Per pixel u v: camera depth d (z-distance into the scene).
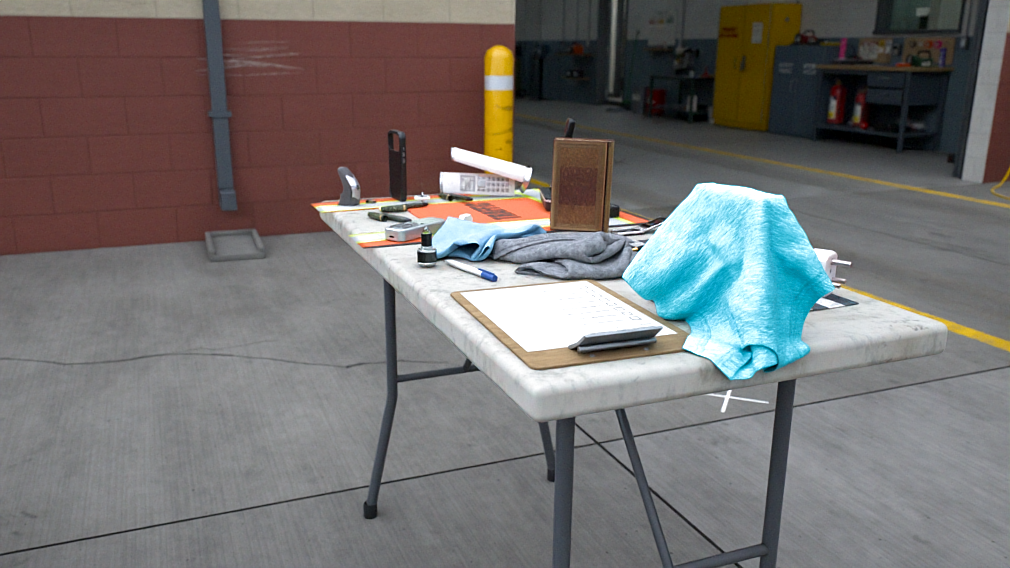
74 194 4.562
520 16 18.986
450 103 5.225
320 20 4.813
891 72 9.134
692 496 2.130
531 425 2.524
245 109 4.782
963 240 5.008
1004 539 1.952
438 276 1.317
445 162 5.309
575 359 0.961
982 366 3.018
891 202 6.233
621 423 1.328
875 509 2.076
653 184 6.982
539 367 0.936
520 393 0.925
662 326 1.075
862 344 1.055
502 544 1.920
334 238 4.953
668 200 6.255
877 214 5.778
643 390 0.942
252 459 2.306
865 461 2.317
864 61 9.841
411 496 2.122
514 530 1.976
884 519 2.032
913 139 9.707
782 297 1.005
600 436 2.456
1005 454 2.362
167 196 4.742
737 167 8.009
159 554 1.874
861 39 10.242
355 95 4.994
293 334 3.304
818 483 2.198
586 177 1.603
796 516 2.042
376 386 2.805
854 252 4.695
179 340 3.229
